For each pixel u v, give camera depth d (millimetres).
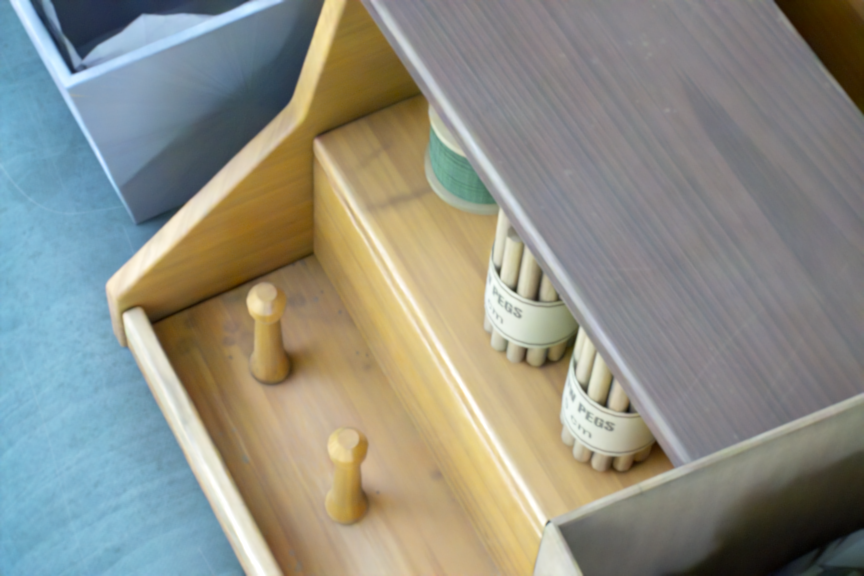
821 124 691
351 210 797
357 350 864
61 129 926
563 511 735
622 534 552
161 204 898
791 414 637
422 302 773
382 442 844
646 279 658
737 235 668
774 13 713
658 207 671
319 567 816
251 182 814
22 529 868
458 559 820
